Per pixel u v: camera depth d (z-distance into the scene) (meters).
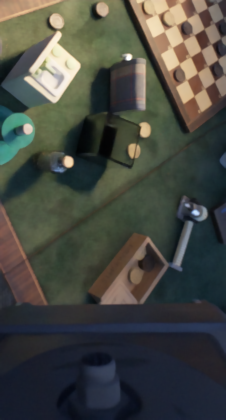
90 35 0.770
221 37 0.942
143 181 0.785
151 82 0.830
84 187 0.718
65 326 0.148
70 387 0.077
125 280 0.729
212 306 0.161
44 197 0.678
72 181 0.708
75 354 0.090
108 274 0.698
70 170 0.709
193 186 0.848
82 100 0.741
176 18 0.877
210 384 0.087
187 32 0.876
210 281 0.836
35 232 0.661
